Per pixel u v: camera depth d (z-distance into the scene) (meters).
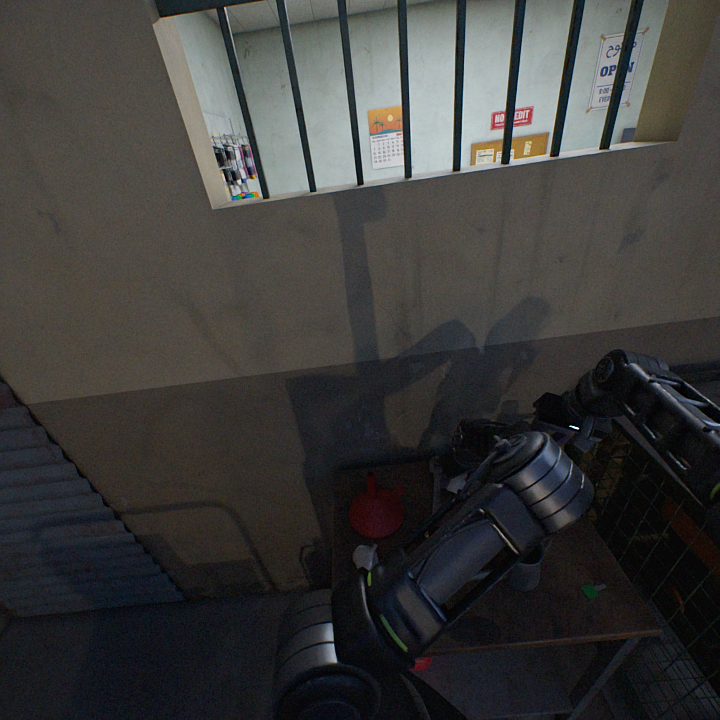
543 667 1.053
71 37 0.545
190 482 1.123
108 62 0.562
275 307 0.804
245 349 0.862
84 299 0.777
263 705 1.224
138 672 1.352
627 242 0.751
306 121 2.821
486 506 0.361
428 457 1.099
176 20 1.673
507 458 0.381
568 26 2.566
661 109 0.675
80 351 0.848
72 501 1.144
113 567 1.355
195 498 1.167
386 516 0.881
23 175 0.643
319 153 2.945
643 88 2.783
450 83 2.722
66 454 1.035
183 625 1.471
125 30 0.543
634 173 0.678
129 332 0.825
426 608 0.344
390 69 2.663
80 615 1.559
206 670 1.330
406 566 0.356
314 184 0.713
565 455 0.378
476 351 0.889
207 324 0.821
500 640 0.672
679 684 1.079
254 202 0.697
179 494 1.153
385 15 2.499
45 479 1.069
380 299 0.802
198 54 1.901
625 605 0.693
